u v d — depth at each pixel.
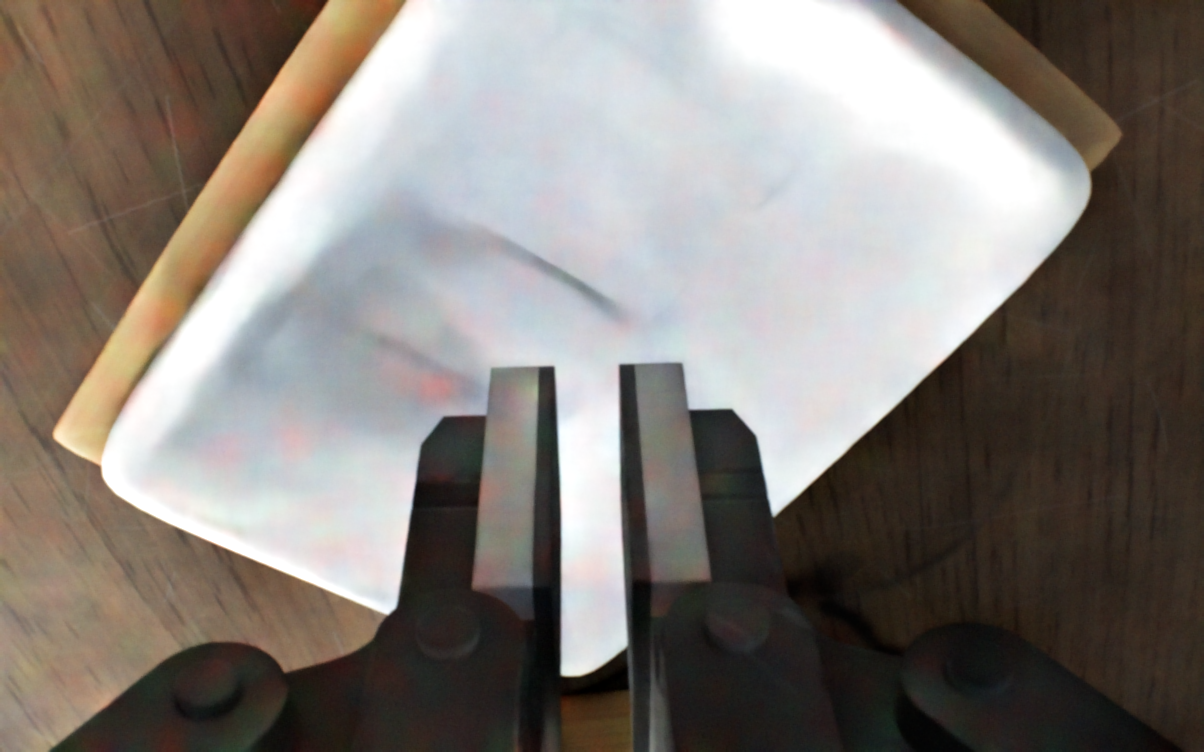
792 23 0.155
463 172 0.178
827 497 0.262
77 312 0.213
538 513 0.119
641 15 0.170
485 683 0.100
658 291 0.194
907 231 0.178
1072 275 0.235
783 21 0.156
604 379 0.207
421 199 0.182
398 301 0.190
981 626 0.104
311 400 0.195
